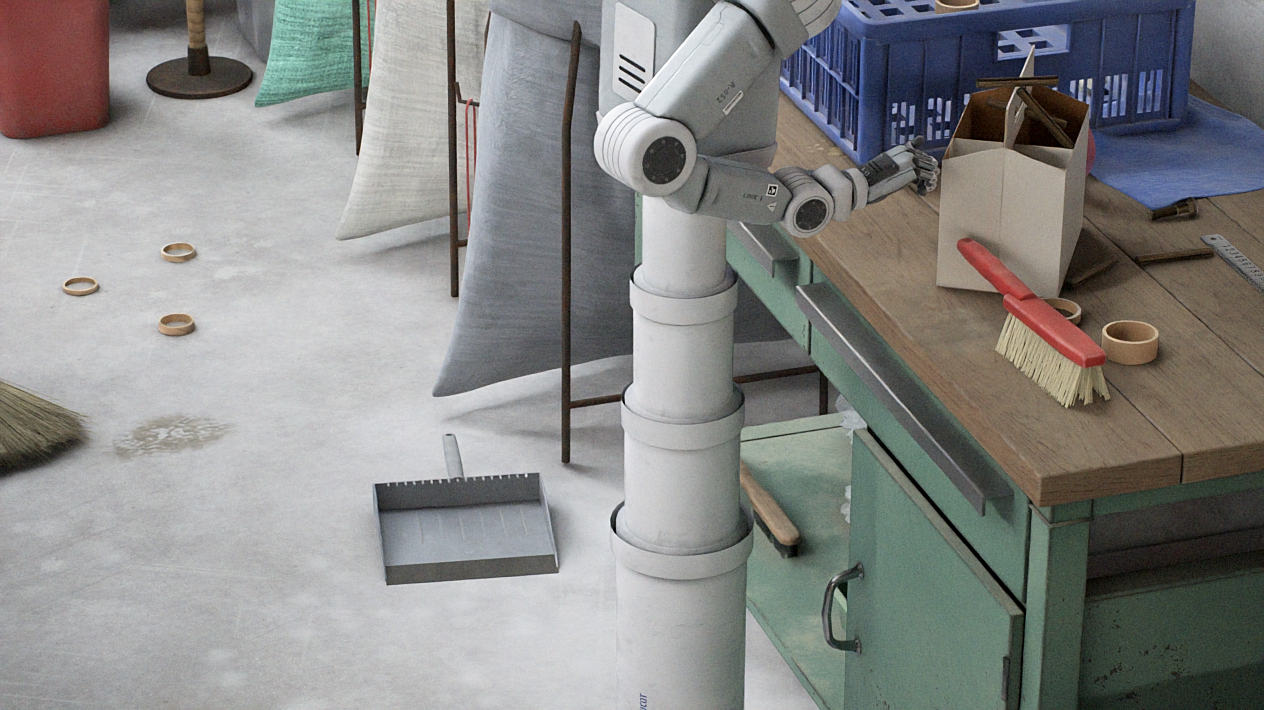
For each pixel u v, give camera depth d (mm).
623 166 3370
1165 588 3494
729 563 3787
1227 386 3463
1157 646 3523
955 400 3468
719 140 3538
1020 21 3922
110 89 6399
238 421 5174
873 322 3663
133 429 5149
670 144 3373
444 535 4848
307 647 4577
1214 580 3510
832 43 3985
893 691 3810
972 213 3632
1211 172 3960
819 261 3798
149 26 6700
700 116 3390
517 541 4832
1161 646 3525
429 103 5532
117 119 6265
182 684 4491
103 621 4637
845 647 3888
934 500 3640
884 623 3806
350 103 6338
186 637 4600
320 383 5290
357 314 5515
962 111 3957
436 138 5561
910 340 3565
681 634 3813
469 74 5457
